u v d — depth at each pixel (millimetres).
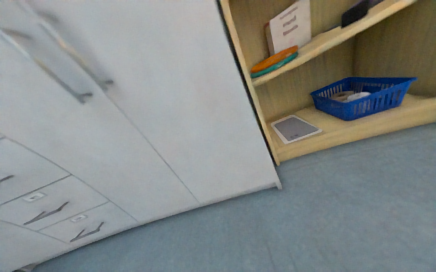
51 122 466
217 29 320
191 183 578
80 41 352
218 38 328
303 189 555
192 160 516
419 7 529
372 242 391
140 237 757
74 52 331
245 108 406
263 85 821
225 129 444
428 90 570
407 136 575
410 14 547
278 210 532
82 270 786
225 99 396
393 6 432
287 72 782
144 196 635
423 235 381
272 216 525
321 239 425
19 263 921
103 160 538
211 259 508
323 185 537
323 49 471
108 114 441
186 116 429
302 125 715
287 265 413
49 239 816
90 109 436
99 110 436
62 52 367
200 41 332
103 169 561
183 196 622
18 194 640
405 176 477
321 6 661
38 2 330
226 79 369
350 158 581
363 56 702
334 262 386
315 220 463
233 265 466
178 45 339
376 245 386
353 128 587
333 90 763
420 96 583
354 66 755
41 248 856
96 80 350
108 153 519
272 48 665
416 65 570
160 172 556
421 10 527
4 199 654
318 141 646
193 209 732
